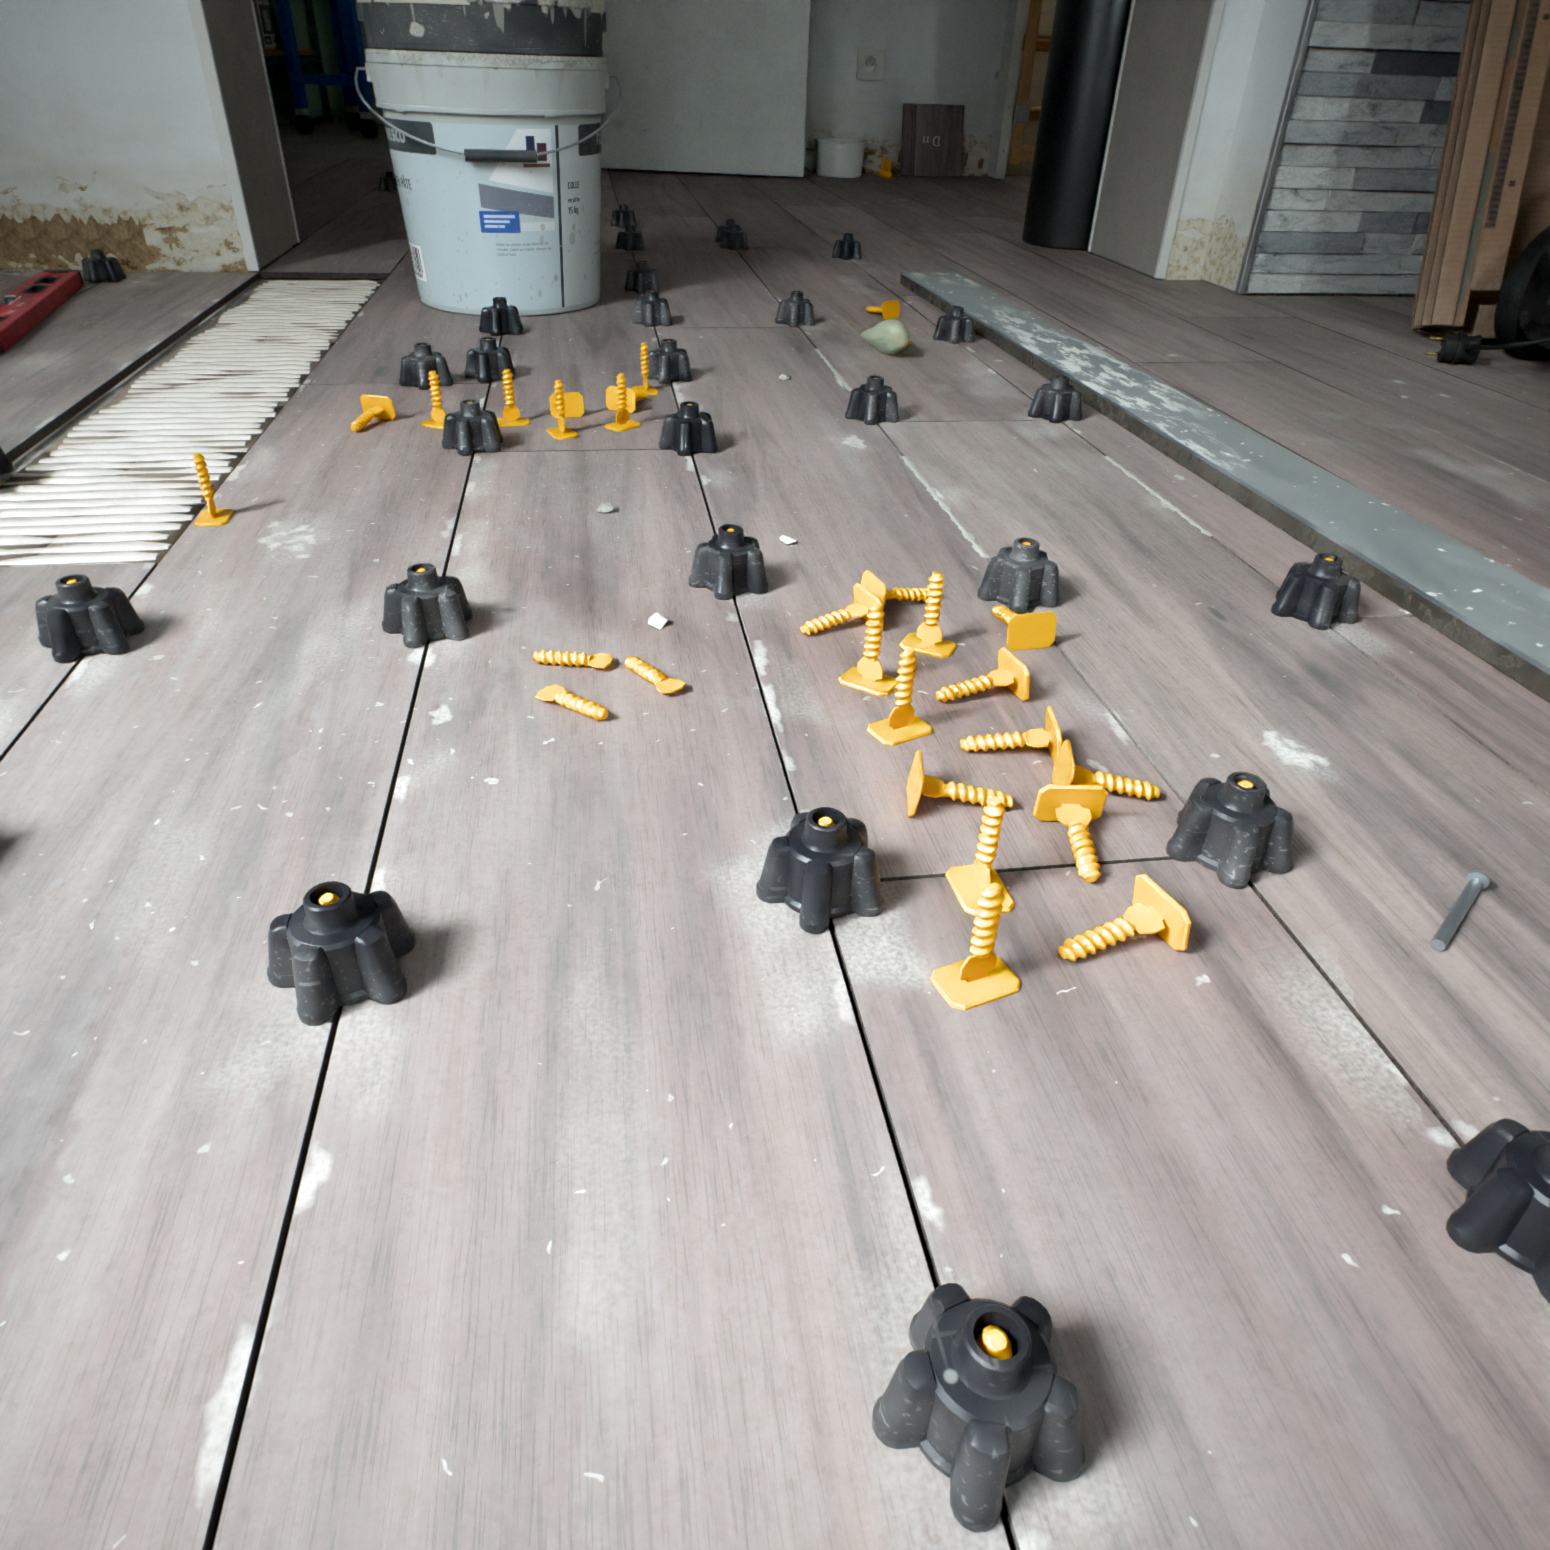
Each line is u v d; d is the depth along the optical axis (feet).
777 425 3.613
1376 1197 1.196
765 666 2.187
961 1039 1.369
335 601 2.375
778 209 8.667
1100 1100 1.296
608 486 3.056
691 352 4.450
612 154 10.837
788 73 10.324
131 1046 1.317
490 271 4.782
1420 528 2.813
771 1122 1.253
